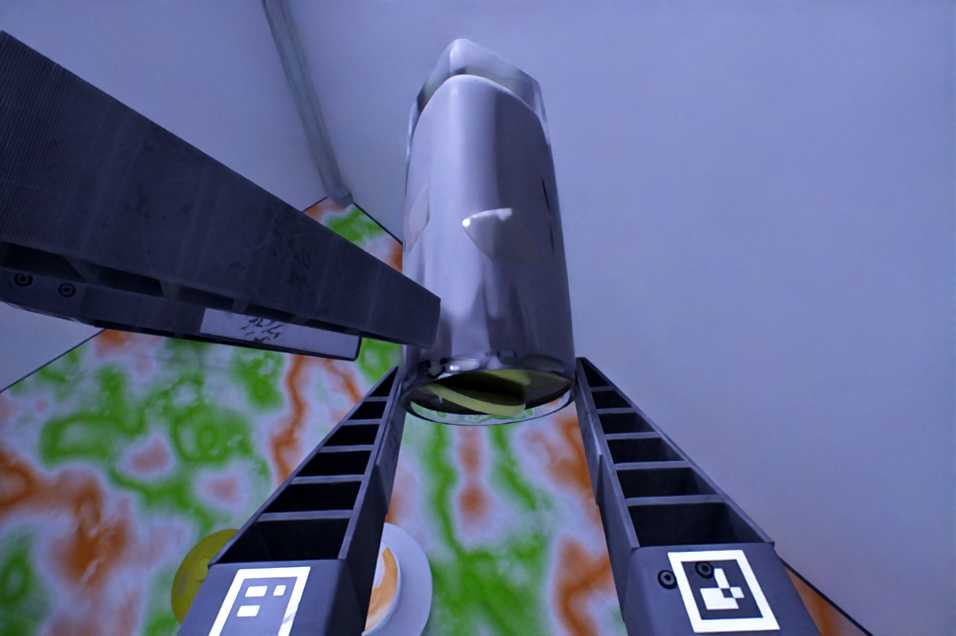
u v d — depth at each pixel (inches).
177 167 3.60
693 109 14.59
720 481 23.32
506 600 22.49
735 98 13.54
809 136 12.69
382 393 7.81
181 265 3.62
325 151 36.94
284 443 27.50
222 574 4.82
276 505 5.71
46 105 3.07
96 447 27.83
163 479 26.55
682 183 16.21
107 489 26.36
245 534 5.28
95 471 26.98
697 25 13.26
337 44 28.10
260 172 35.14
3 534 25.18
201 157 3.73
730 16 12.56
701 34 13.31
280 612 4.46
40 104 3.05
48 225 3.07
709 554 4.73
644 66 15.01
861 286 13.73
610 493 5.72
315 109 34.43
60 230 3.11
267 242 4.10
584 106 17.50
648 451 6.39
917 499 16.01
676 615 4.27
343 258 4.64
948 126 10.59
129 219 3.38
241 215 3.94
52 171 3.09
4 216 2.92
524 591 22.67
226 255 3.85
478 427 27.58
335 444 6.74
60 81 3.12
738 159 14.39
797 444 18.55
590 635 21.56
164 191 3.54
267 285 4.09
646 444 6.34
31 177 3.01
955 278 11.98
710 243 16.65
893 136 11.39
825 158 12.69
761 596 4.36
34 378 30.78
